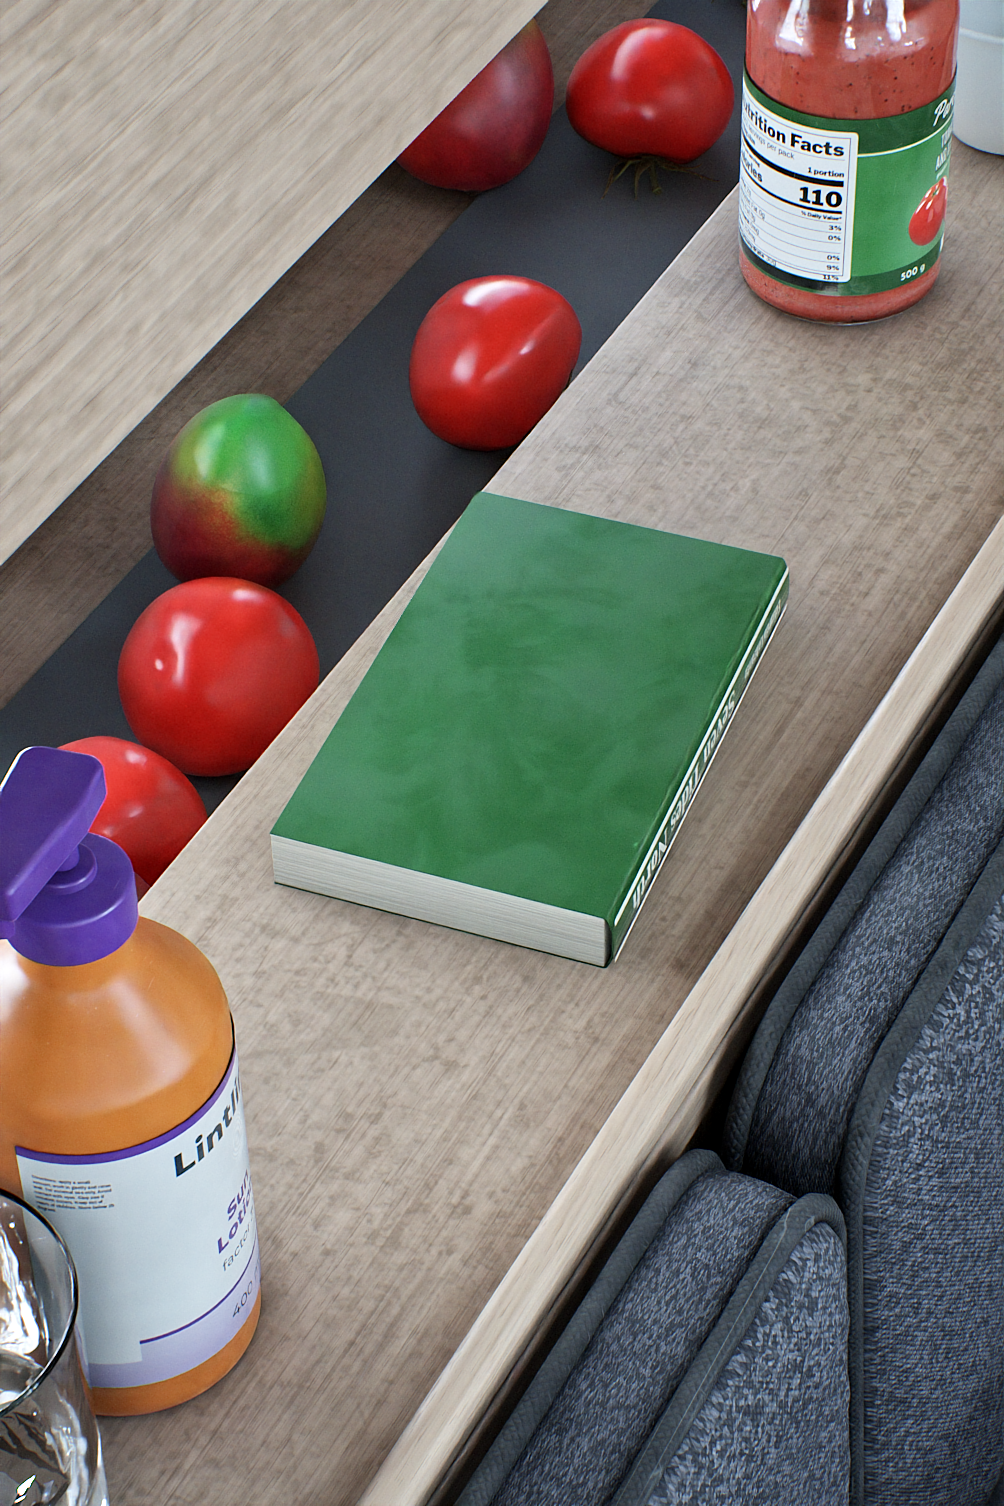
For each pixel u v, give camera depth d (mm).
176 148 514
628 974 1033
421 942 1045
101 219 501
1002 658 1115
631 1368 911
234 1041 880
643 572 1137
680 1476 897
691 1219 949
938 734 1125
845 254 1244
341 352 1423
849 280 1252
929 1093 1004
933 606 1154
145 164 507
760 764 1099
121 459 1377
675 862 1068
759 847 1072
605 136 1485
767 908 1032
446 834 1047
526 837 1046
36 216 484
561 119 1550
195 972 857
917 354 1259
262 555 1265
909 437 1222
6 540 505
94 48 484
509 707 1089
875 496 1198
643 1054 1009
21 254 484
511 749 1075
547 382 1325
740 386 1247
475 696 1093
